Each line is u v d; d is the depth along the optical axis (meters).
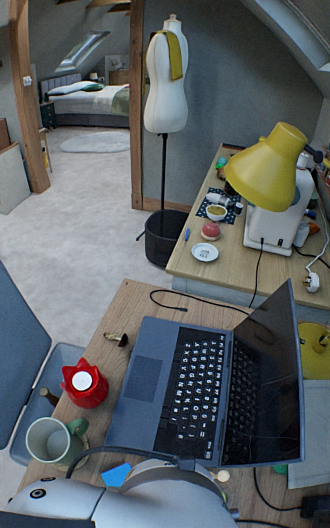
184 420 0.457
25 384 0.674
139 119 1.750
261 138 1.377
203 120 1.670
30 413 0.667
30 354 0.705
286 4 0.737
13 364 0.624
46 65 3.472
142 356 0.555
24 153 2.218
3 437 0.553
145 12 1.206
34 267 1.742
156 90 1.278
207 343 0.586
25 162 2.291
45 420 0.366
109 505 0.082
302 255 0.861
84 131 4.133
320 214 1.081
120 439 0.421
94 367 0.446
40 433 0.375
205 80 1.472
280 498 0.348
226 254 0.839
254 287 0.742
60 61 3.698
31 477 0.347
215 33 1.233
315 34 0.791
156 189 2.162
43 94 4.009
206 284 0.812
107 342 0.590
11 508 0.065
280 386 0.355
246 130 1.638
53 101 3.950
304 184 0.661
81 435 0.408
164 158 1.681
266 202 0.369
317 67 0.910
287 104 1.431
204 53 1.344
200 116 1.656
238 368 0.502
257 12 0.955
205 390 0.504
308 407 0.484
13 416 0.609
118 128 4.258
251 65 1.325
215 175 1.266
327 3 0.303
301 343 0.578
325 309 0.714
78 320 1.464
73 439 0.359
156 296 0.700
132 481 0.130
